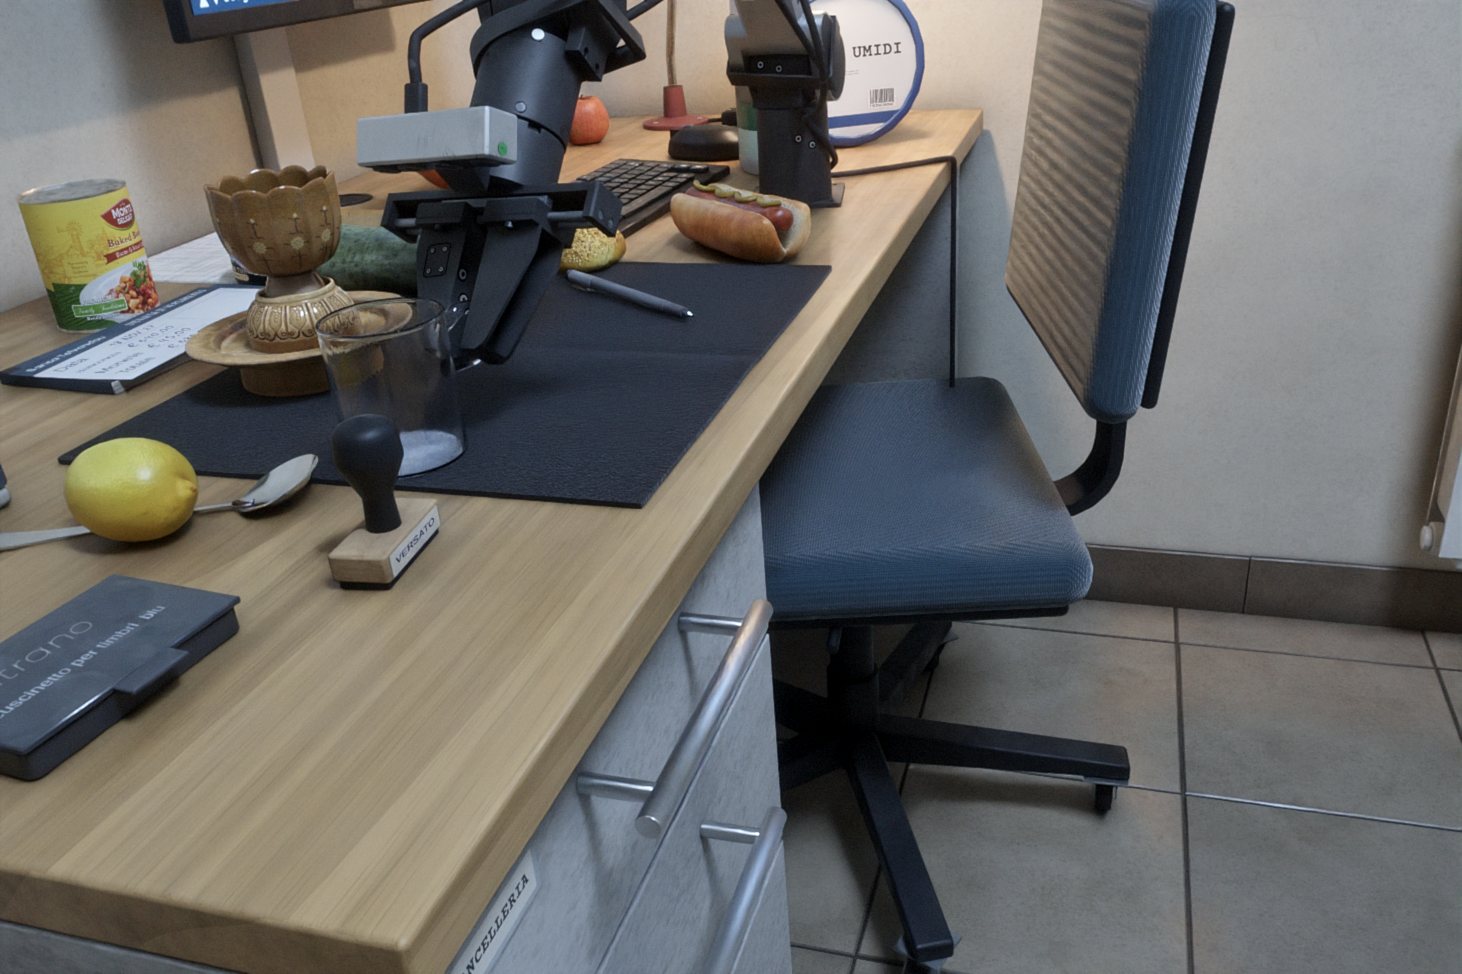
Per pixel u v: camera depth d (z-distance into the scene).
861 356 1.750
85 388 0.797
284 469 0.637
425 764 0.420
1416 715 1.554
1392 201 1.503
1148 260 0.968
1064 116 1.137
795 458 1.274
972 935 1.278
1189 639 1.743
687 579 0.562
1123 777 1.372
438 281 0.668
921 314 1.696
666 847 0.620
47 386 0.810
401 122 0.625
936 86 1.601
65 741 0.434
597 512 0.587
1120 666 1.695
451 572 0.543
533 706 0.446
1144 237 0.961
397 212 0.705
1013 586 1.066
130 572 0.564
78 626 0.489
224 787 0.416
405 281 0.916
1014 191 1.630
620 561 0.541
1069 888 1.328
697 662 0.649
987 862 1.372
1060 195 1.141
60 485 0.662
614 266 0.981
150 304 0.947
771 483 1.224
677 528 0.567
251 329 0.757
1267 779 1.465
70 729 0.435
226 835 0.393
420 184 1.368
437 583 0.535
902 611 1.084
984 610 1.091
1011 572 1.064
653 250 1.032
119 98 1.101
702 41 1.665
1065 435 1.760
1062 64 1.152
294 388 0.753
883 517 1.141
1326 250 1.549
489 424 0.691
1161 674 1.672
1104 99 1.011
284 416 0.725
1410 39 1.423
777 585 1.073
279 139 1.279
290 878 0.373
